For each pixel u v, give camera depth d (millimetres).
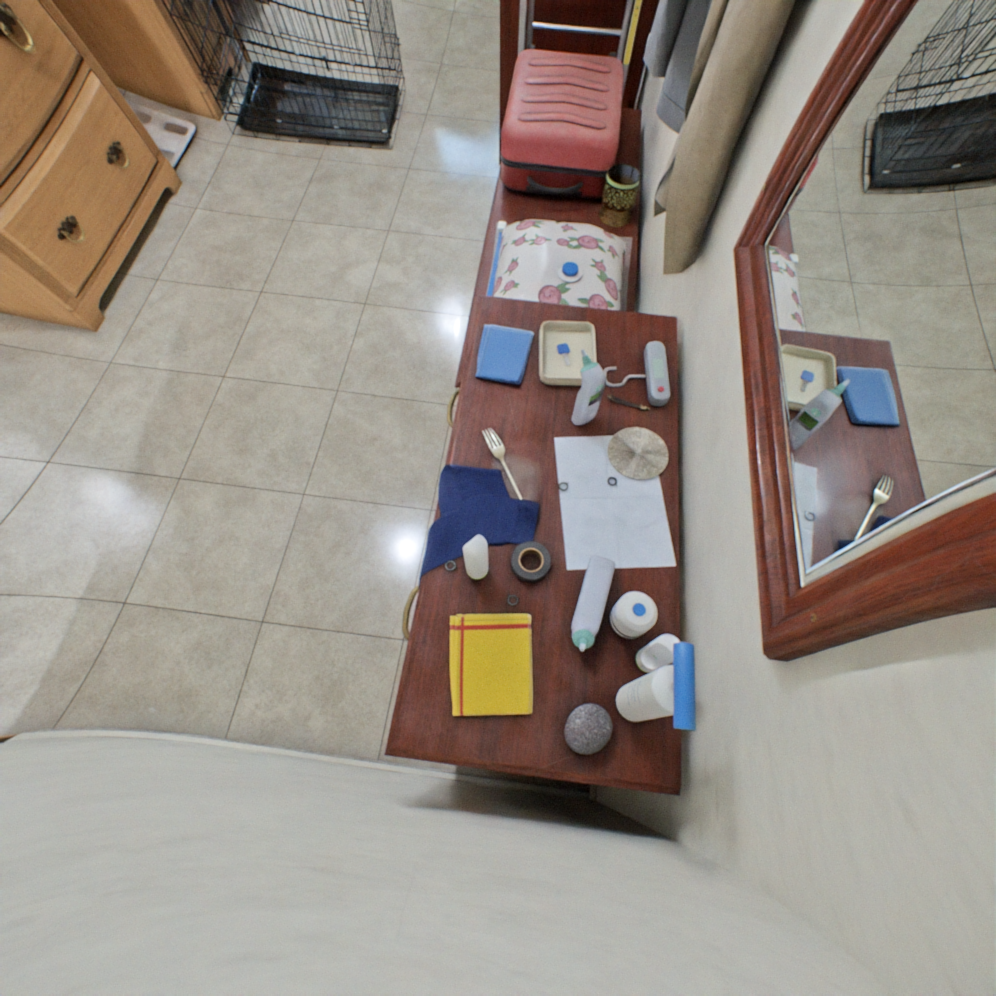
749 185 786
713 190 884
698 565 800
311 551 1717
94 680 1537
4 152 1842
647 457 902
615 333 1021
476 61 2921
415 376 2023
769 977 317
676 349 1008
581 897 373
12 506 1756
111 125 2134
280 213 2381
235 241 2299
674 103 1177
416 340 2096
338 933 259
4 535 1715
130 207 2186
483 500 855
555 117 1610
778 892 491
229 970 230
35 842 440
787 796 484
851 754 406
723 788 618
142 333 2072
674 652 541
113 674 1544
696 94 821
